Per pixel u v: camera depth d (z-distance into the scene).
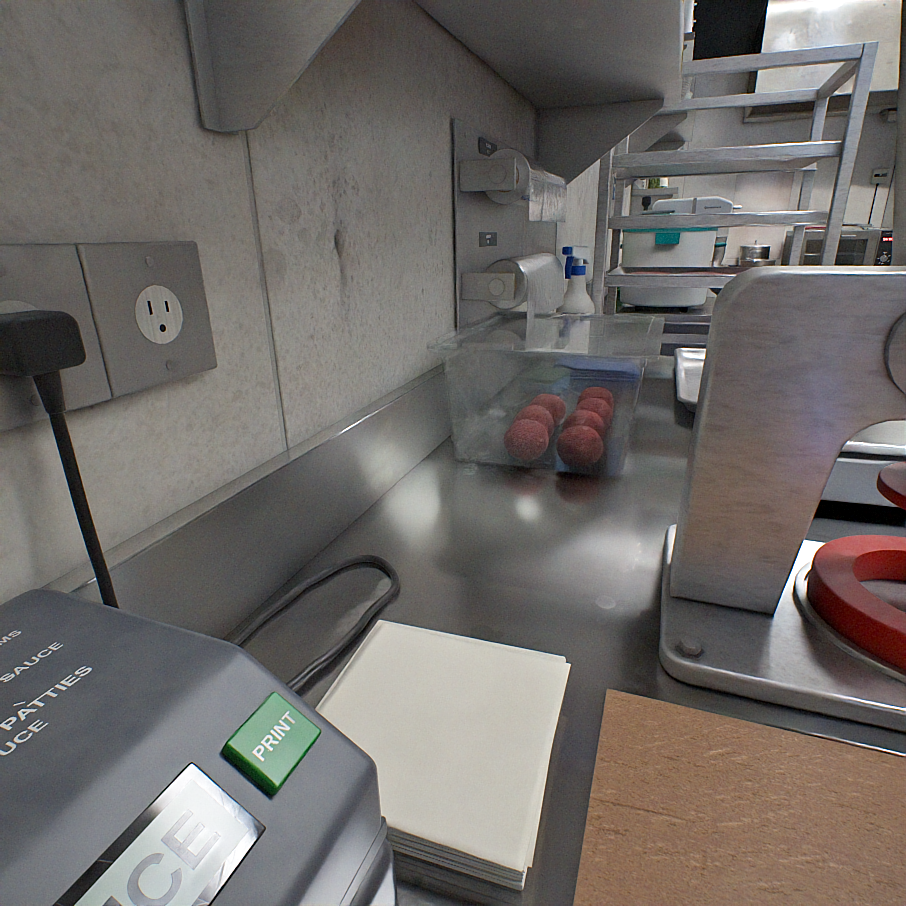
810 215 1.205
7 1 0.265
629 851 0.264
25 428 0.292
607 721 0.334
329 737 0.197
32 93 0.279
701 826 0.274
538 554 0.516
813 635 0.383
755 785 0.294
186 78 0.363
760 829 0.272
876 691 0.336
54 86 0.288
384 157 0.611
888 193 4.387
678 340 1.375
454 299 0.853
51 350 0.266
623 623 0.423
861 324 0.326
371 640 0.377
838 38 3.618
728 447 0.374
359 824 0.190
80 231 0.309
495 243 0.991
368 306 0.612
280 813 0.173
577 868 0.260
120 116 0.323
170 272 0.352
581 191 1.825
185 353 0.369
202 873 0.151
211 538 0.392
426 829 0.257
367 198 0.587
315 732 0.192
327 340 0.544
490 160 0.779
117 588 0.325
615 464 0.712
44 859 0.140
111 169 0.322
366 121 0.570
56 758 0.162
